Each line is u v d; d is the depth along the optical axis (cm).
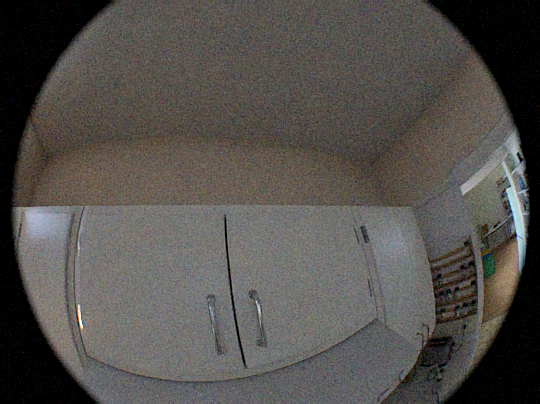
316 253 33.4
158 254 22.8
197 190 65.2
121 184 52.3
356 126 89.0
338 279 32.1
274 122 82.3
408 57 35.1
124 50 21.0
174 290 21.2
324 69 53.8
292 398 13.4
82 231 17.3
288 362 21.4
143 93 45.4
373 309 32.2
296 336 23.6
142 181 57.2
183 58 39.0
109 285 16.1
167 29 23.5
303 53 46.5
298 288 28.5
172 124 67.8
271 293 26.5
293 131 90.2
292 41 41.0
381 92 62.5
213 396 12.4
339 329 26.3
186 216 27.8
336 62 49.7
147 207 26.6
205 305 22.0
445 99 45.3
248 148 87.0
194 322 19.9
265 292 26.3
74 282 12.0
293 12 27.7
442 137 59.8
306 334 24.3
